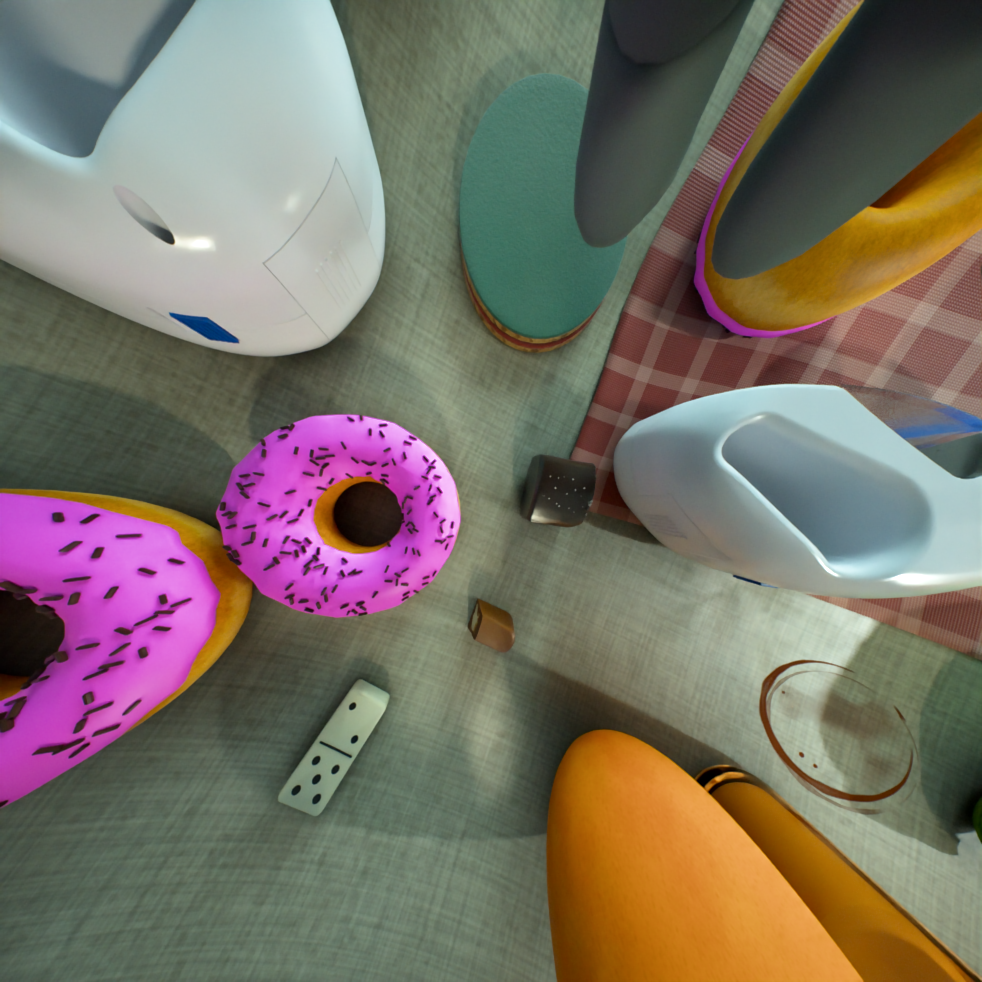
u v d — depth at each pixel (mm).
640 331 164
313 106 95
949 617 191
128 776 141
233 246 94
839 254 136
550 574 164
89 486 134
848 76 53
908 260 141
